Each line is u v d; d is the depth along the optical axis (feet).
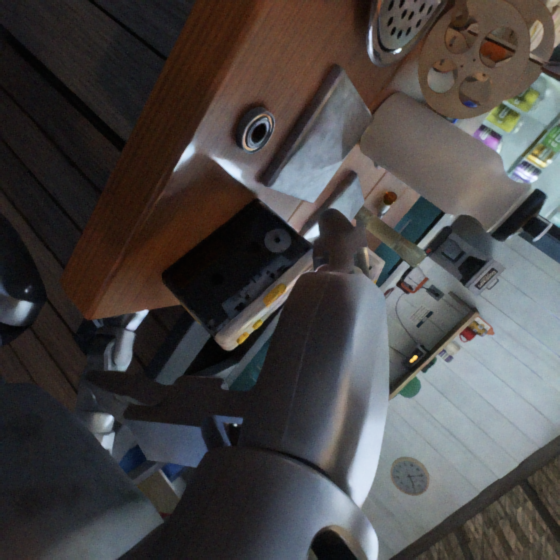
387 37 0.810
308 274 0.489
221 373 3.253
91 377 0.550
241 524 0.263
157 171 0.734
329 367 0.366
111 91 1.869
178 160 0.720
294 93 0.840
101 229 0.818
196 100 0.681
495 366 8.515
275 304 0.957
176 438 0.444
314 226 1.469
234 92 0.703
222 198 0.920
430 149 1.143
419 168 1.177
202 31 0.666
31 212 2.658
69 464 1.091
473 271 7.186
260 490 0.283
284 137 0.934
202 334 2.232
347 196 1.473
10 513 0.874
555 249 6.614
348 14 0.788
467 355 8.758
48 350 2.670
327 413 0.346
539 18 1.127
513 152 7.770
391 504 9.800
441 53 1.120
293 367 0.378
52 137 2.499
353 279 0.458
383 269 7.561
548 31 1.127
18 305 1.614
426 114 1.173
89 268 0.844
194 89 0.682
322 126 0.941
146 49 1.748
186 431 0.430
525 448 8.347
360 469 0.362
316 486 0.293
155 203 0.756
